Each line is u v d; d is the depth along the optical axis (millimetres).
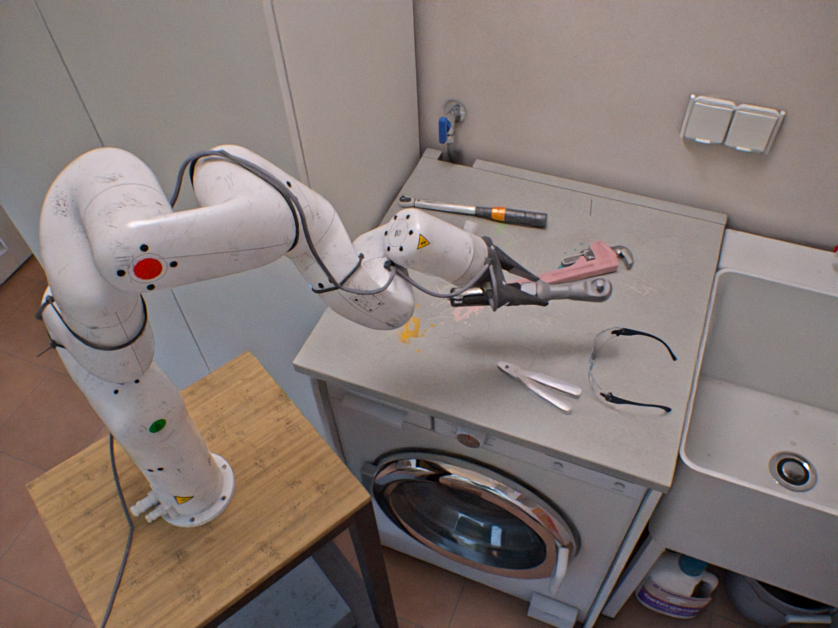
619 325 1237
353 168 1265
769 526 1132
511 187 1474
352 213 1317
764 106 1210
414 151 1538
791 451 1436
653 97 1276
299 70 1001
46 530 1979
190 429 979
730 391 1530
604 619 1773
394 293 895
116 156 714
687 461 1093
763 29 1119
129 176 693
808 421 1477
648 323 1237
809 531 1096
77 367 913
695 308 1254
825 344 1369
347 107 1175
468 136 1501
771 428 1470
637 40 1210
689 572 1583
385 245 917
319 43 1032
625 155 1388
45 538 1965
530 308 1269
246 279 1377
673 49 1197
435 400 1156
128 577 1044
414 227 884
